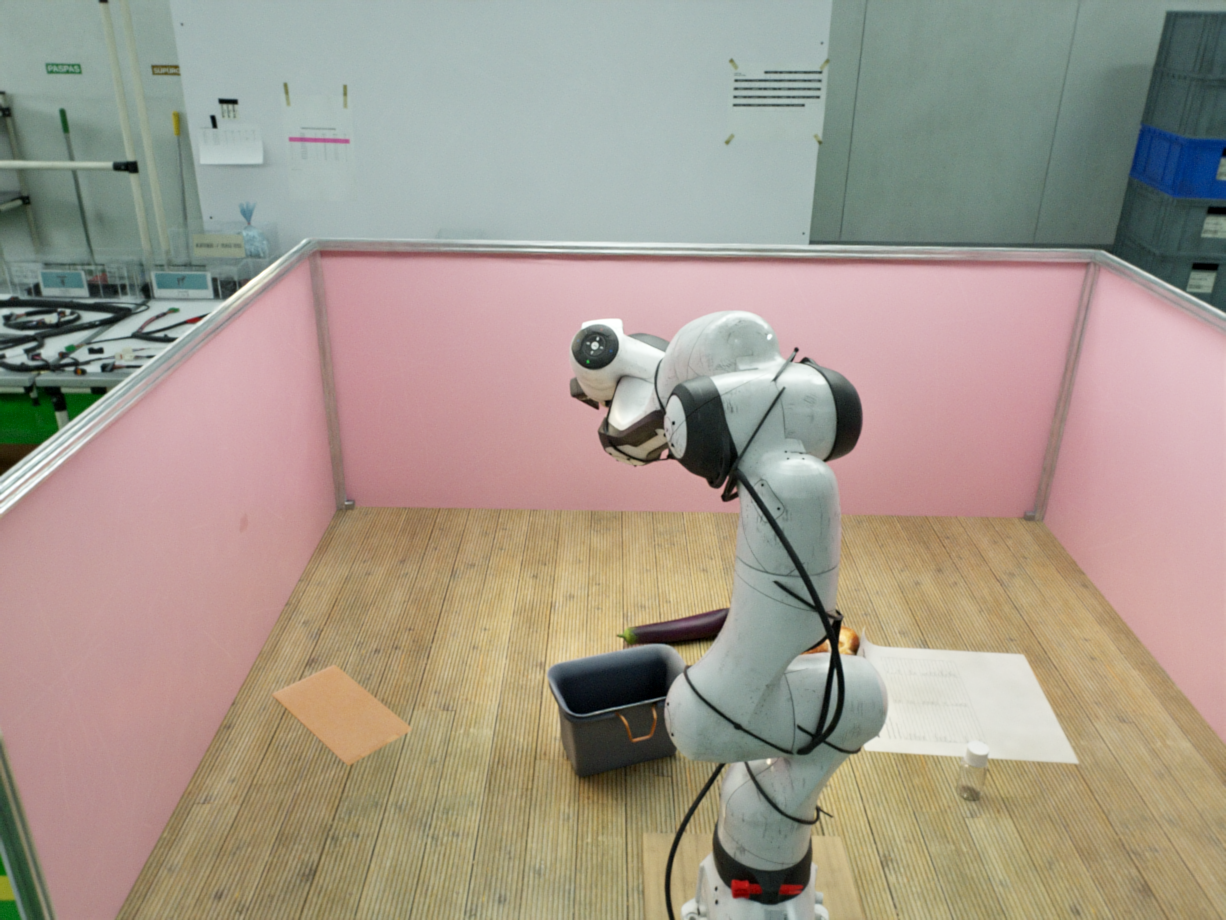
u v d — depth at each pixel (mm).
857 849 1390
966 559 2119
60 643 1132
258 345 1757
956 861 1373
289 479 1941
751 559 1032
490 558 2097
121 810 1283
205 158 3392
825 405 1062
